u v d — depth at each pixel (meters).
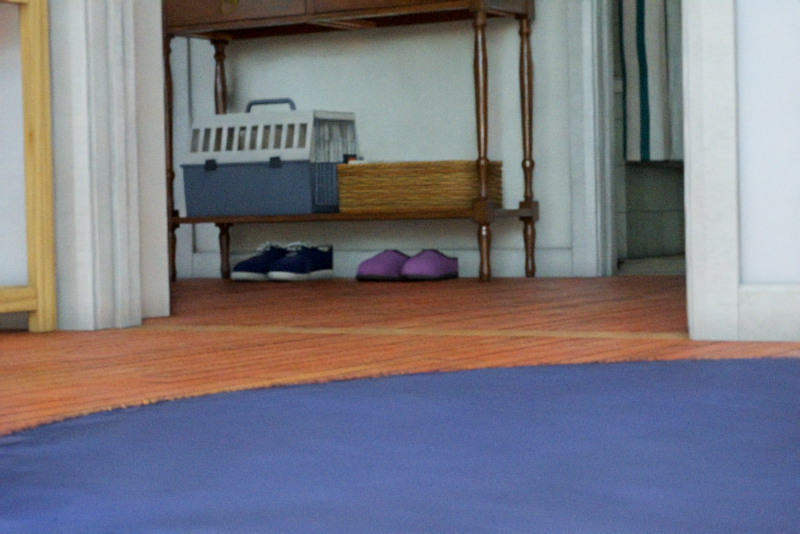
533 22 4.426
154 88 3.019
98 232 2.712
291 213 4.465
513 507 0.871
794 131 2.162
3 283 2.810
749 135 2.191
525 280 4.222
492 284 4.038
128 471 1.026
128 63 2.778
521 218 4.392
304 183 4.434
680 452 1.051
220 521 0.851
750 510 0.847
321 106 4.747
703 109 2.203
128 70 2.777
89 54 2.706
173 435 1.191
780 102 2.170
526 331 2.447
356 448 1.103
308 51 4.762
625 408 1.288
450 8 4.209
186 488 0.956
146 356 2.167
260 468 1.026
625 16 5.619
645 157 5.607
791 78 2.162
